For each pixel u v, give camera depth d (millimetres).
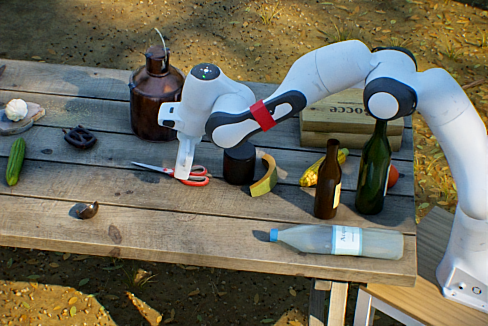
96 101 3177
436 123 2578
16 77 3248
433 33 4863
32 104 3126
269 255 2740
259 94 3232
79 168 2957
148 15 4878
